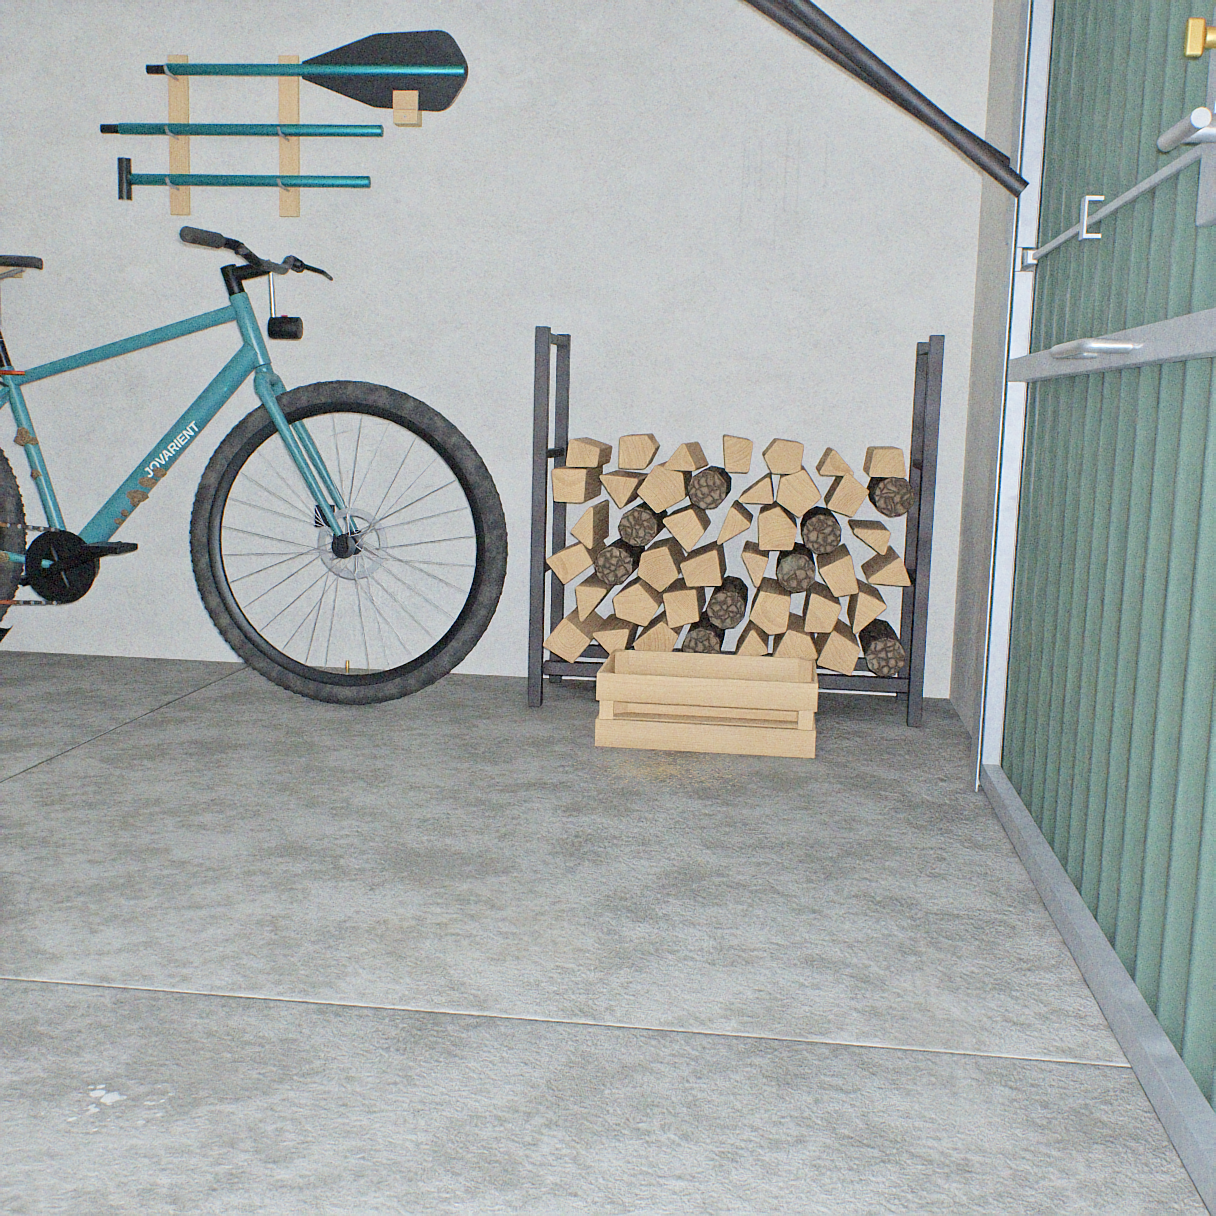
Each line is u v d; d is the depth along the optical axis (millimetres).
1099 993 1638
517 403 3543
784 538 3162
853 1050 1543
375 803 2444
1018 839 2205
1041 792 2243
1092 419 1986
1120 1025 1537
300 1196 1229
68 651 3775
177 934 1821
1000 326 2588
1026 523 2490
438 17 3440
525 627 3618
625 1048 1532
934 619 3492
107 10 3534
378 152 3501
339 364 3584
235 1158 1288
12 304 3665
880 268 3396
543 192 3466
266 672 3237
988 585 2589
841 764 2813
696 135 3405
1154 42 1731
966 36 3303
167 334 3164
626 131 3423
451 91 3426
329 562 3248
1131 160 1837
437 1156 1301
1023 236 2484
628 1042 1546
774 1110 1405
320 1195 1232
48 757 2691
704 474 3171
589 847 2232
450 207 3498
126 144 3573
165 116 3552
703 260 3442
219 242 2891
